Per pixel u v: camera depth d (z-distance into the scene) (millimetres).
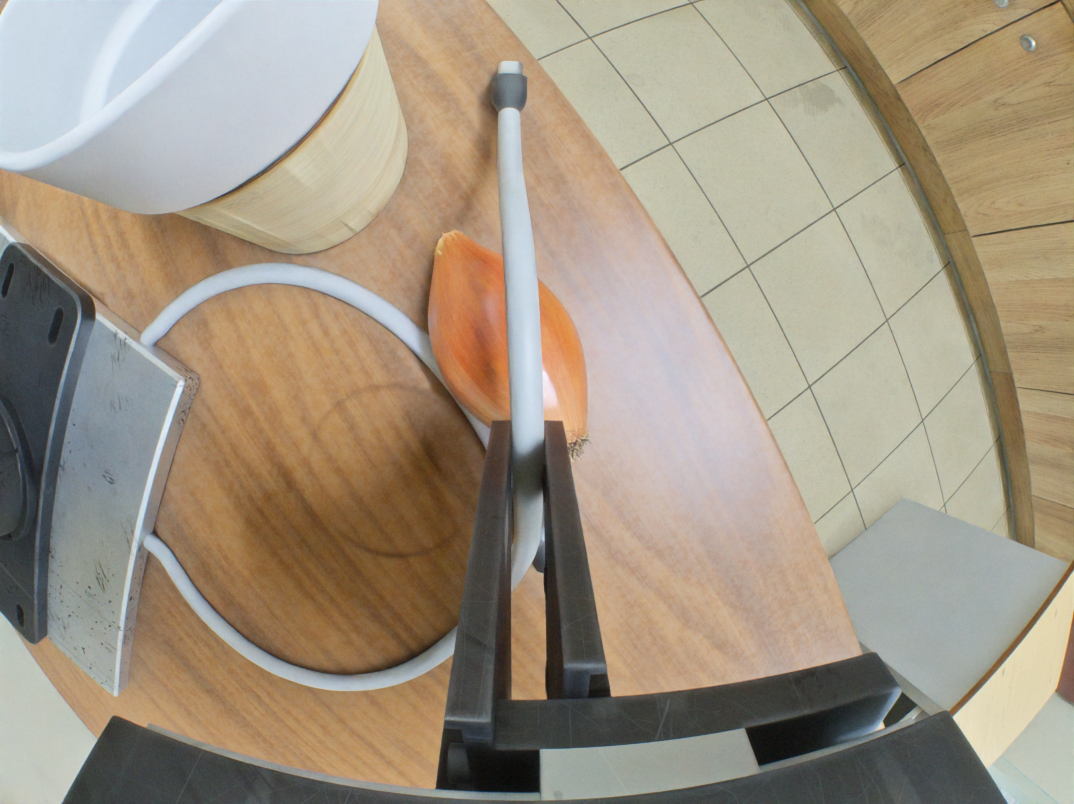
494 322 125
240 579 165
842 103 935
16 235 125
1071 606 522
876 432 1037
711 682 193
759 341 974
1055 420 808
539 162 160
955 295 1031
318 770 179
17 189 128
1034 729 923
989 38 474
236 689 170
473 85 154
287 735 175
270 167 83
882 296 1000
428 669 170
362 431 164
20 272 115
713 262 944
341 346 160
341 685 167
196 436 157
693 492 180
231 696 170
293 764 177
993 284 854
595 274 167
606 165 163
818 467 1026
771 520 186
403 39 148
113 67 66
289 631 169
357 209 135
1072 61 330
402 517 169
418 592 173
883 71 833
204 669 167
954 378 1057
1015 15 380
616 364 171
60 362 123
